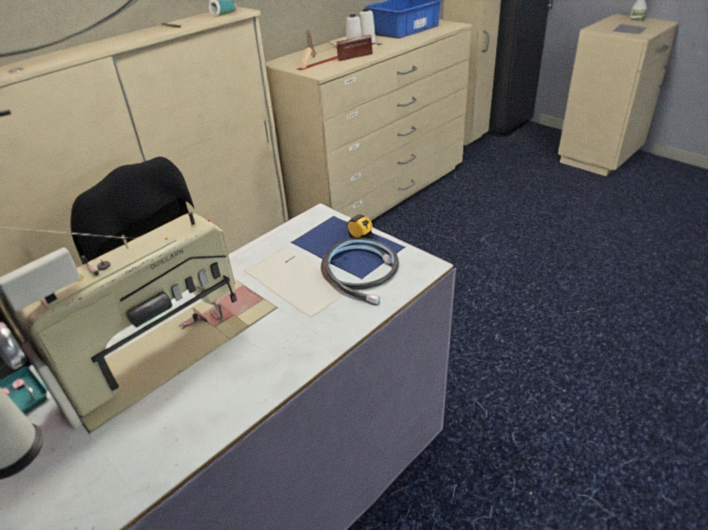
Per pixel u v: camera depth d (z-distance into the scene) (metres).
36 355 1.028
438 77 3.021
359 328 1.319
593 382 2.122
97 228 1.772
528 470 1.834
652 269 2.670
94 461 1.051
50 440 1.097
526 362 2.229
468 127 3.834
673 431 1.917
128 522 0.948
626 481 1.775
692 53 3.227
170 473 1.023
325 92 2.434
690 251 2.771
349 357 1.267
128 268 1.080
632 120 3.252
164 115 2.193
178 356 1.269
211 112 2.351
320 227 1.693
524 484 1.793
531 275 2.687
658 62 3.195
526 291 2.591
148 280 1.116
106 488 1.002
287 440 1.213
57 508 0.973
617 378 2.130
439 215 3.185
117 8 2.053
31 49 1.792
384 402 1.508
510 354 2.270
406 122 2.969
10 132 1.778
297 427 1.222
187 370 1.237
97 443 1.086
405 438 1.736
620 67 3.067
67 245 2.086
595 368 2.179
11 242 1.923
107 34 2.066
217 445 1.069
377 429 1.544
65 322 1.008
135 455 1.059
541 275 2.682
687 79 3.317
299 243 1.628
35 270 0.948
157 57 2.072
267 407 1.139
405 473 1.854
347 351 1.269
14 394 1.198
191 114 2.283
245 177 2.638
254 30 2.341
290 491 1.317
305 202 2.936
